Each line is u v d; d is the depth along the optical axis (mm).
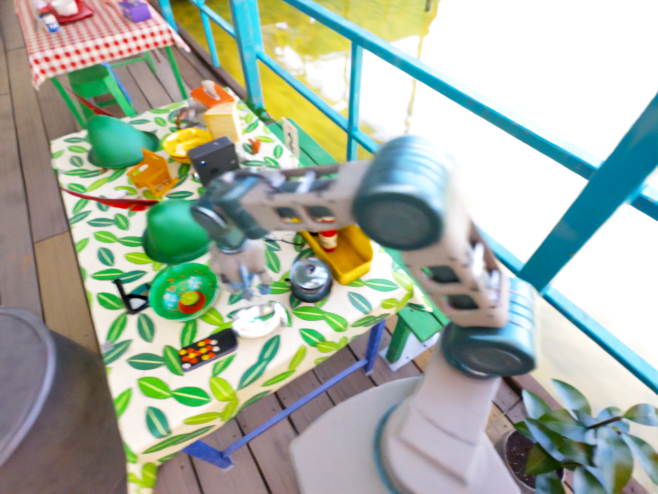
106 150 1168
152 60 3364
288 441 1325
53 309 1697
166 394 734
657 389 921
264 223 446
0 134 2631
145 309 859
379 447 549
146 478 714
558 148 864
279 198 402
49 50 1816
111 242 996
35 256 1919
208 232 539
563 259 880
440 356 559
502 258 1187
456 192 377
